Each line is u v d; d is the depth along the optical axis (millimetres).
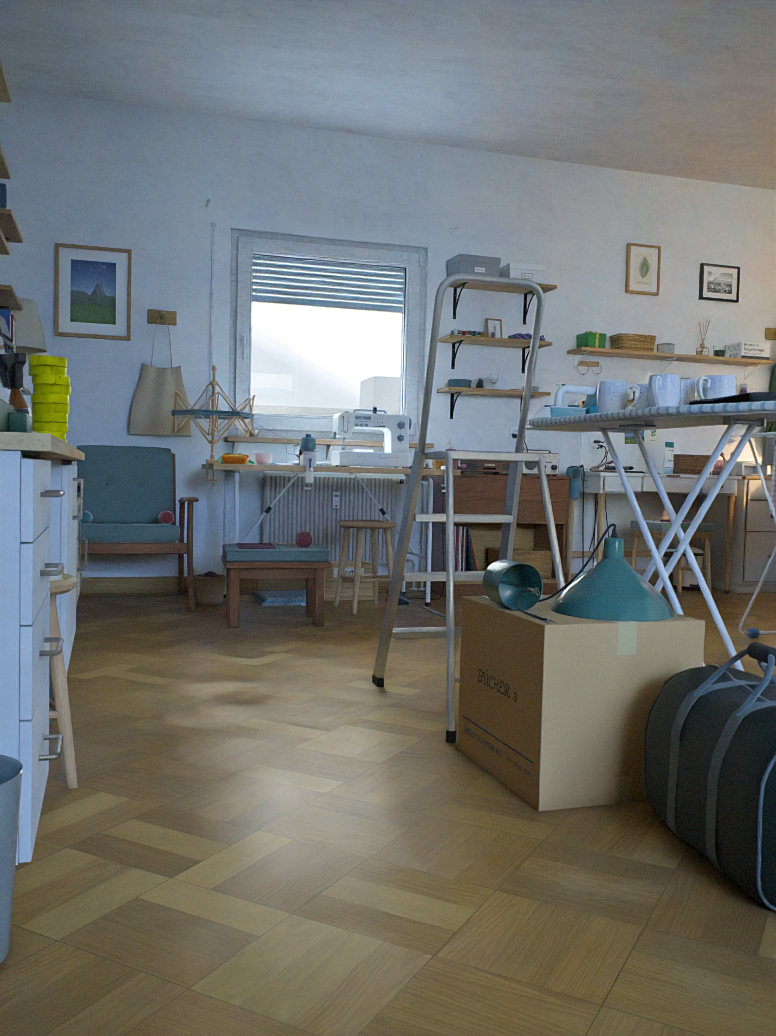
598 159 5829
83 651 3552
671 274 6158
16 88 4949
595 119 5181
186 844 1752
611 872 1673
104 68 4674
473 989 1281
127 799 1981
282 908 1505
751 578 5896
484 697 2242
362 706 2819
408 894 1566
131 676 3148
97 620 4276
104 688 2968
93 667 3274
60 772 2145
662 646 2039
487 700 2225
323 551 4220
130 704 2776
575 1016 1223
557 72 4592
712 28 4108
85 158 5070
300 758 2294
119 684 3028
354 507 5482
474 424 5811
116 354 5172
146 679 3108
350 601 5112
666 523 5462
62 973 1296
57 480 2671
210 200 5274
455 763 2284
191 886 1576
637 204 6057
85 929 1421
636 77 4627
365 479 5492
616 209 6015
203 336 5303
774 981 1321
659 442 6200
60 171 5037
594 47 4317
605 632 1994
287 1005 1232
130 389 5203
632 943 1419
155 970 1310
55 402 2967
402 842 1786
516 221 5819
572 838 1827
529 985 1295
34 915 1461
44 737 1736
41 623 1650
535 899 1559
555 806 1979
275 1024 1189
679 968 1350
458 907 1523
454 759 2316
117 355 5173
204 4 4006
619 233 6031
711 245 6234
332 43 4341
